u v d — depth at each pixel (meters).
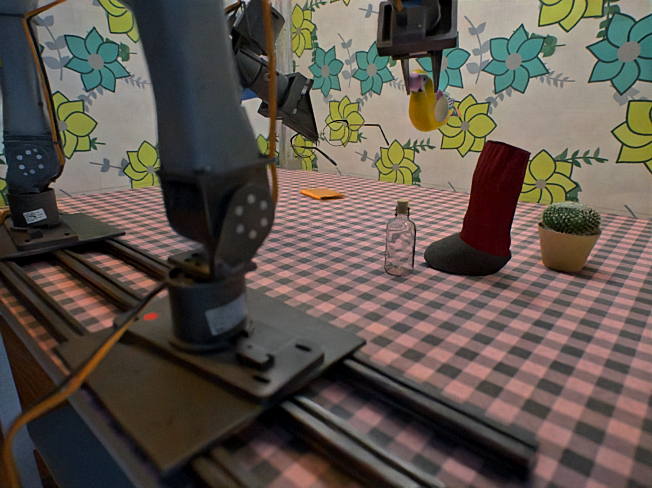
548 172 0.966
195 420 0.269
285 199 1.021
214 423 0.267
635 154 0.851
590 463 0.271
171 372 0.317
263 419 0.308
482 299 0.500
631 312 0.470
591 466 0.269
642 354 0.391
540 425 0.303
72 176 1.028
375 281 0.549
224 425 0.265
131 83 1.083
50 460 0.954
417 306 0.482
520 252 0.661
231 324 0.328
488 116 1.026
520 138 0.989
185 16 0.254
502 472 0.264
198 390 0.297
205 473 0.238
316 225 0.803
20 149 0.589
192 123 0.276
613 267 0.601
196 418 0.271
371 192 1.108
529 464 0.251
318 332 0.374
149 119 1.137
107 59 1.030
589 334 0.424
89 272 0.520
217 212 0.299
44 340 0.409
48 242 0.590
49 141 0.605
